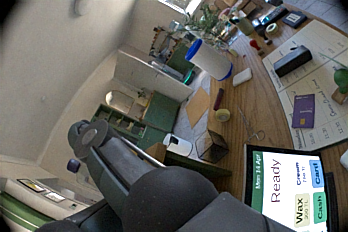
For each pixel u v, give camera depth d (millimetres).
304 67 224
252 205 119
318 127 165
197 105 2575
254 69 430
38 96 1227
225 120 473
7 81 615
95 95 2769
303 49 205
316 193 107
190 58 510
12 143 871
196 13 2737
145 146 2618
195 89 3077
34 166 1372
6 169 613
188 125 2564
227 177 351
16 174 700
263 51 398
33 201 604
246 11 1795
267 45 395
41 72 1109
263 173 139
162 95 3276
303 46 217
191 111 2714
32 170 1147
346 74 94
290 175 131
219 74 546
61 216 705
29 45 719
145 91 3483
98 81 2930
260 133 315
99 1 1396
